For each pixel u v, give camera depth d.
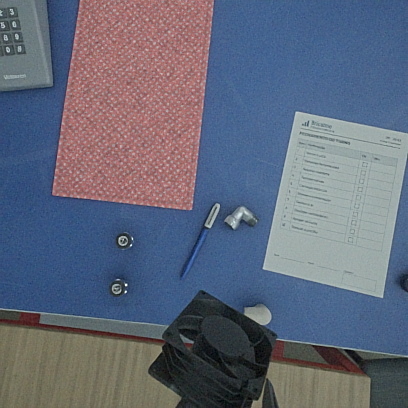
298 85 0.650
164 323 0.608
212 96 0.652
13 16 0.620
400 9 0.661
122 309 0.613
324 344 0.599
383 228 0.617
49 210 0.635
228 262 0.617
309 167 0.632
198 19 0.665
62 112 0.655
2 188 0.642
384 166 0.629
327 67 0.652
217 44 0.663
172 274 0.617
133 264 0.621
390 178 0.626
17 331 0.605
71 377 0.595
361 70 0.650
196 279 0.615
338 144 0.635
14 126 0.654
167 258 0.621
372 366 0.853
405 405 0.838
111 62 0.659
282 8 0.667
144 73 0.655
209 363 0.268
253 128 0.643
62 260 0.625
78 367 0.596
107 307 0.614
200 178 0.635
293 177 0.630
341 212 0.621
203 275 0.616
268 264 0.614
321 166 0.631
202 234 0.613
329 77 0.650
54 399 0.592
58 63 0.666
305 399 0.582
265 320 0.563
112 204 0.634
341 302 0.605
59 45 0.670
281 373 0.587
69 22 0.674
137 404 0.587
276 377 0.587
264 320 0.563
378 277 0.608
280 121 0.643
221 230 0.624
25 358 0.600
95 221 0.631
